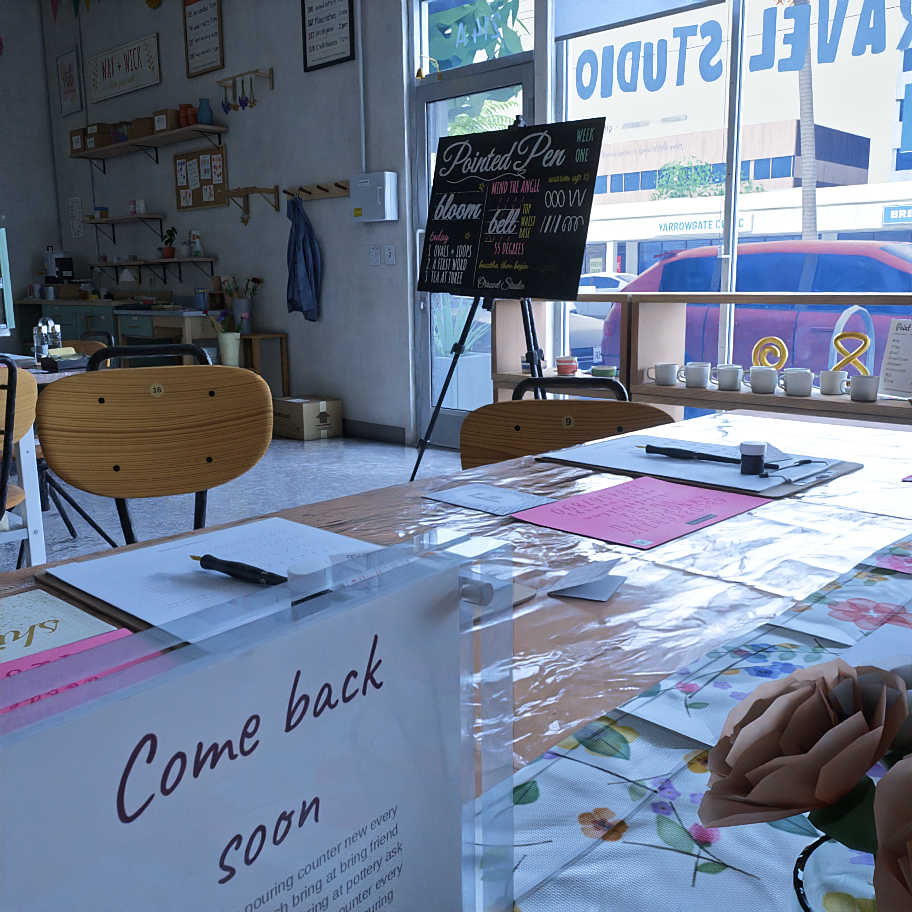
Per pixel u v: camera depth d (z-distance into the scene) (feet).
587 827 1.305
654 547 2.672
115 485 5.048
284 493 14.378
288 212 19.214
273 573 2.307
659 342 13.001
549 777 1.434
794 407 11.191
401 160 17.531
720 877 1.194
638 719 1.619
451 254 11.048
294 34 19.230
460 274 10.913
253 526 2.879
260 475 15.738
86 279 26.626
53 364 8.482
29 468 9.107
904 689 0.729
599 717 1.629
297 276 19.341
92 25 25.230
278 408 19.670
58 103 27.351
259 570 2.323
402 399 18.476
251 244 21.401
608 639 1.995
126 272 23.746
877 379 10.726
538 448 5.367
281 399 19.660
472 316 10.984
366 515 3.075
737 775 0.740
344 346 19.531
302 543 2.686
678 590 2.303
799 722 0.733
